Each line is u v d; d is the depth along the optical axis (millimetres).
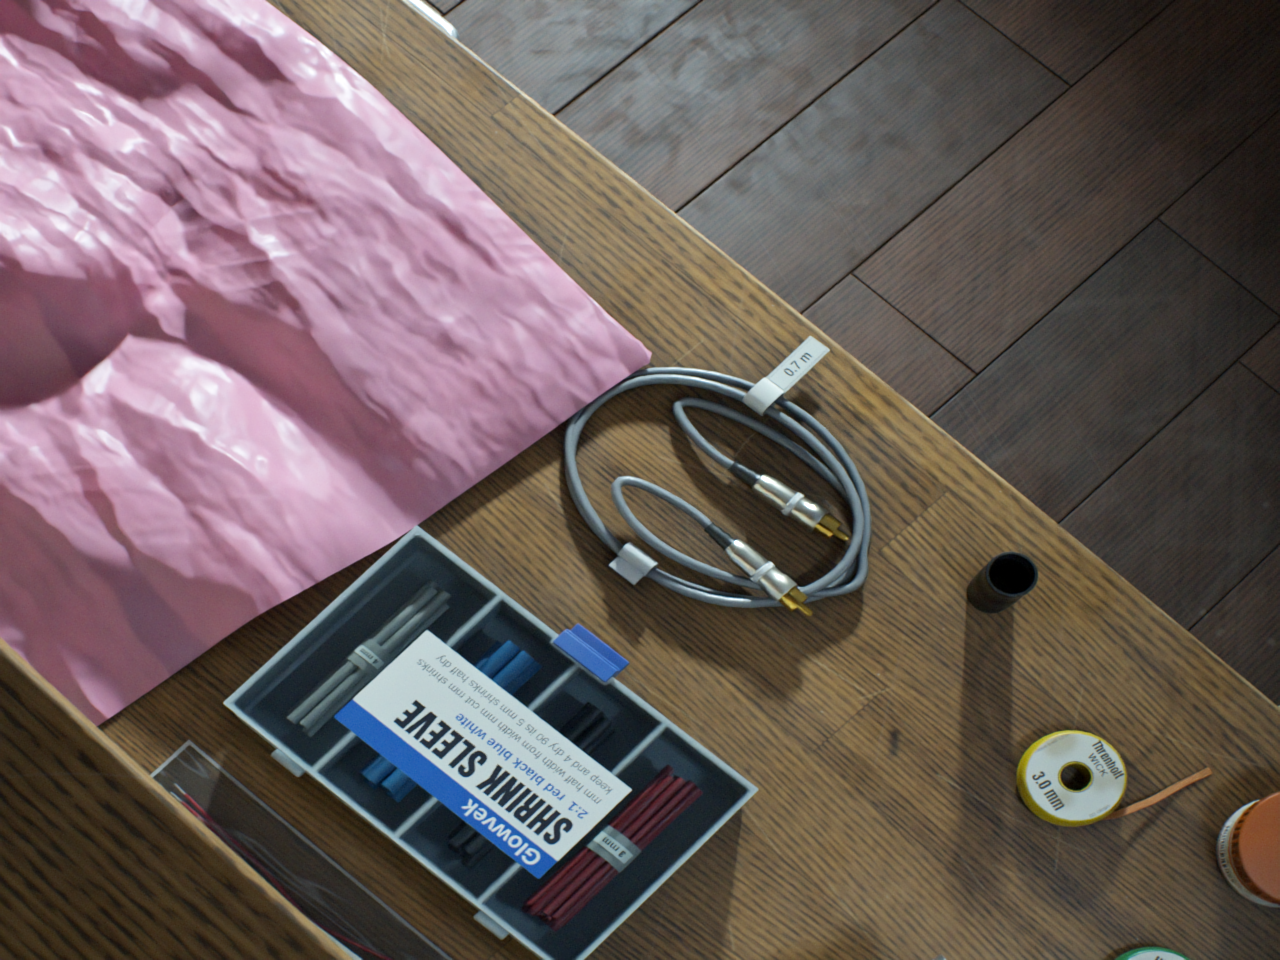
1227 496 1674
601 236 938
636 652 890
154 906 411
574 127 1753
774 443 914
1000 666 889
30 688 422
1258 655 1641
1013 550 902
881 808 874
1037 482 1676
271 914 411
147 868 413
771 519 905
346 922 860
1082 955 858
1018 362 1702
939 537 904
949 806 874
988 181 1744
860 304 1714
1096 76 1769
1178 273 1723
